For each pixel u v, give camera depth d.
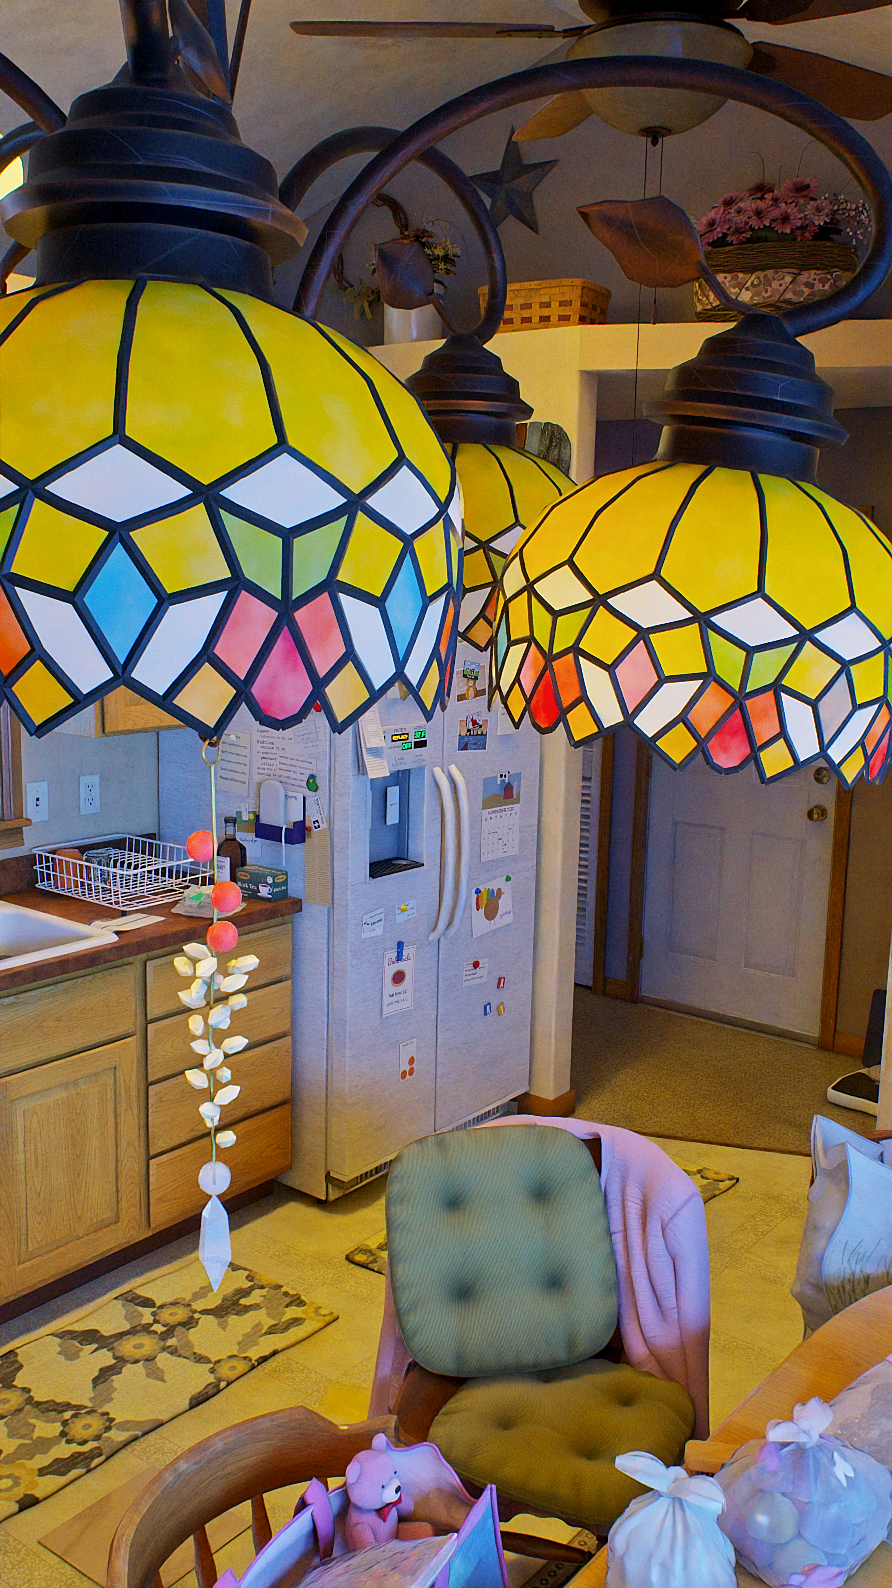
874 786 5.128
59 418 0.305
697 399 0.521
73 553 0.306
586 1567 1.516
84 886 3.809
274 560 0.317
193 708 0.317
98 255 0.349
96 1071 3.340
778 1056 5.278
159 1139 3.528
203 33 0.410
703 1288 2.308
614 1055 5.248
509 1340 2.260
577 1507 1.986
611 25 2.365
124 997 3.379
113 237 0.347
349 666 0.335
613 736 5.787
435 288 4.837
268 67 4.511
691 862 5.646
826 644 0.489
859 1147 2.417
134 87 0.351
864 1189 2.239
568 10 4.561
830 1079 5.051
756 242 4.107
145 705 3.707
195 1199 3.656
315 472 0.320
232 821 3.854
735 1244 3.802
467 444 0.752
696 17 2.331
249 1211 3.928
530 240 4.958
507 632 0.541
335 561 0.325
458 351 0.759
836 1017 5.330
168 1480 1.542
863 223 3.965
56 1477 2.759
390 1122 4.005
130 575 0.307
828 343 4.003
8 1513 2.655
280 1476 1.658
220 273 0.356
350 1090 3.842
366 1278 3.577
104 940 3.339
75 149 0.345
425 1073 4.112
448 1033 4.181
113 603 0.308
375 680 0.343
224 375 0.316
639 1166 2.390
